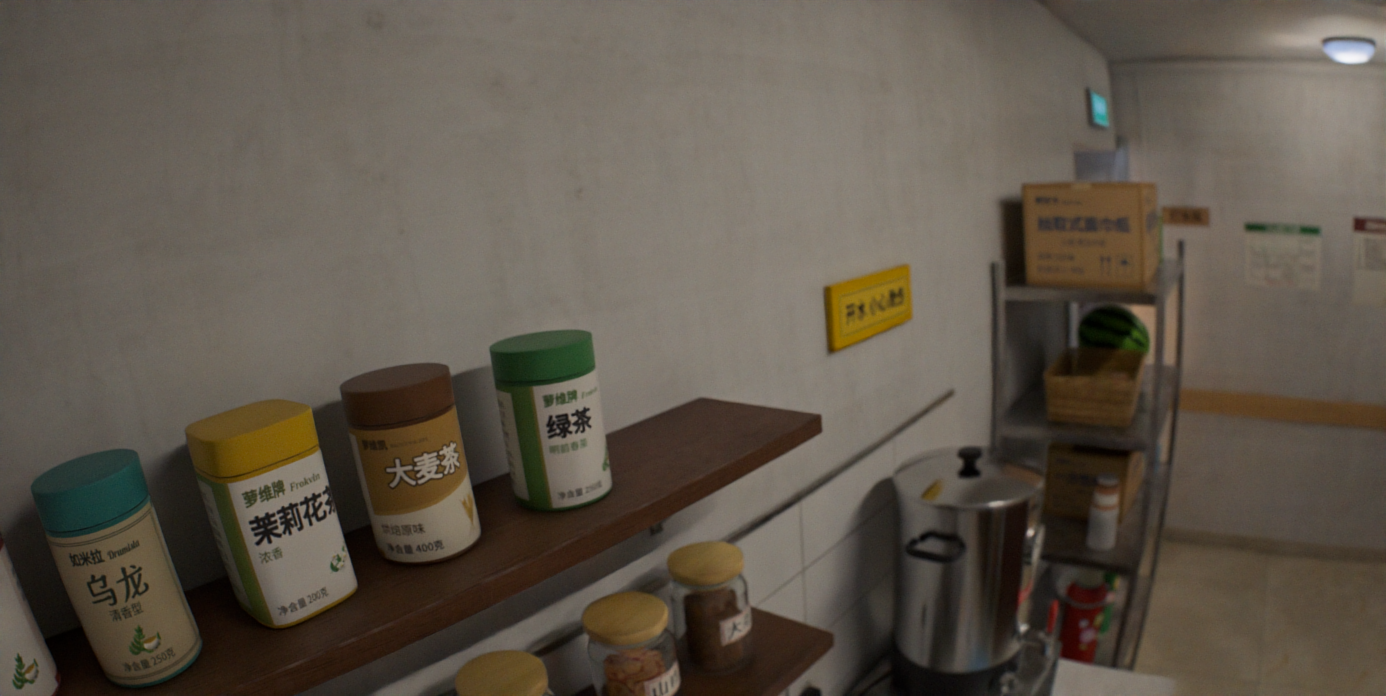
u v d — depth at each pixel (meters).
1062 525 1.781
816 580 1.109
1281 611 2.377
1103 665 1.740
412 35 0.560
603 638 0.637
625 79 0.755
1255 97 2.552
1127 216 1.431
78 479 0.292
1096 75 2.744
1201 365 3.029
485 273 0.647
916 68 1.293
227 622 0.393
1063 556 1.630
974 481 1.057
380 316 0.569
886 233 1.218
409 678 0.593
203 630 0.379
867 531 1.226
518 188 0.666
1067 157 2.243
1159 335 1.383
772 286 0.979
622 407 0.788
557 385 0.559
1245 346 2.851
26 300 0.330
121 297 0.393
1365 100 2.146
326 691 0.525
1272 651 2.151
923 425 1.367
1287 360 2.704
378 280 0.565
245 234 0.470
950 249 1.438
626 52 0.752
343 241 0.537
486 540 0.529
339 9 0.503
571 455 0.572
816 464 1.094
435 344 0.612
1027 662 1.184
